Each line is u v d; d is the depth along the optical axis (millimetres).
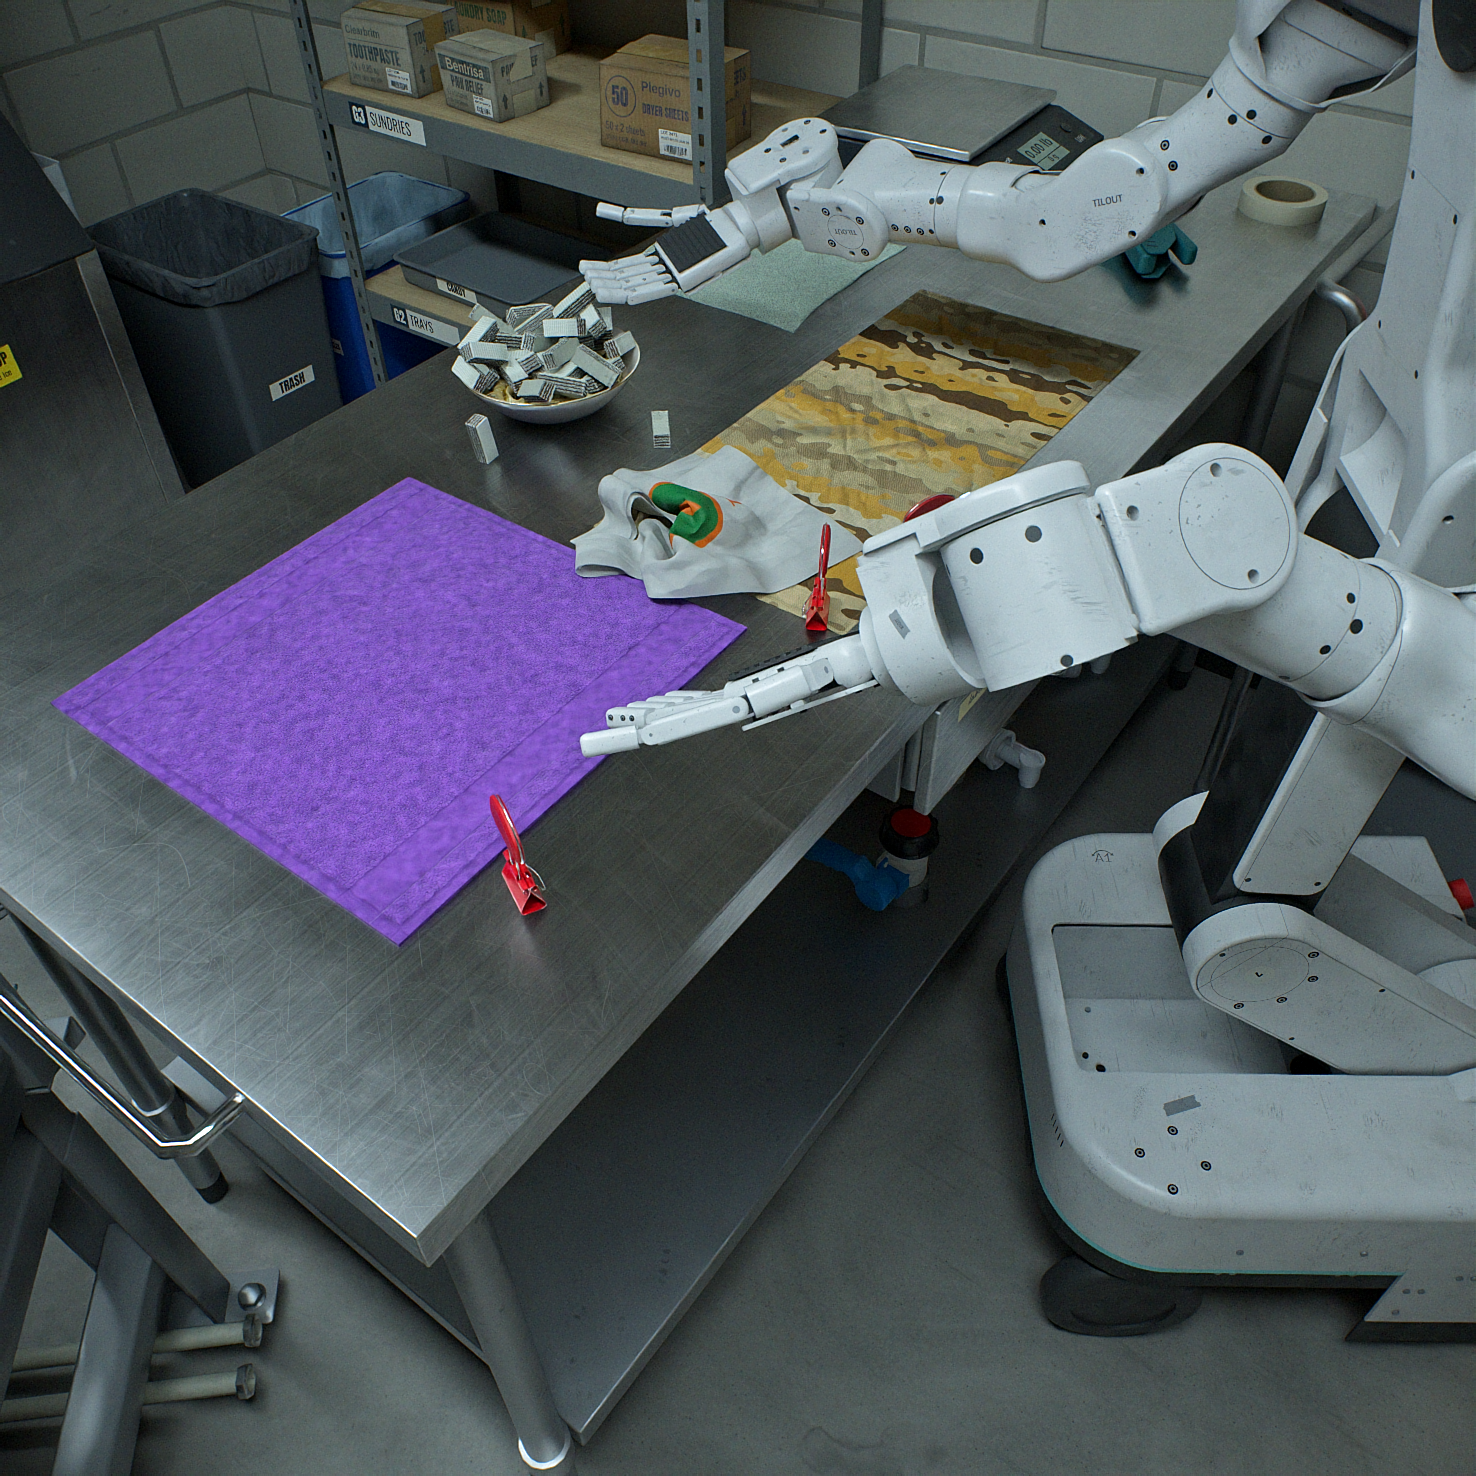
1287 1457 1434
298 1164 1457
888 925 1681
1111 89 1896
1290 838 1166
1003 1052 1824
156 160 3024
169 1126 1533
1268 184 1739
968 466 1282
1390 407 904
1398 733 682
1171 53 1814
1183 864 1306
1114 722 1945
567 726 1020
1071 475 600
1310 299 1897
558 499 1259
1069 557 596
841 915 1695
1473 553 873
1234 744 1219
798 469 1285
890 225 1258
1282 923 1211
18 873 928
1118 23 1834
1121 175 1060
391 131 2212
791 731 1015
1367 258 1815
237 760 1002
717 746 1005
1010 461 1286
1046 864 1583
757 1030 1571
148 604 1155
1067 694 1993
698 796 967
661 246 1343
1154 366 1421
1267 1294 1567
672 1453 1457
